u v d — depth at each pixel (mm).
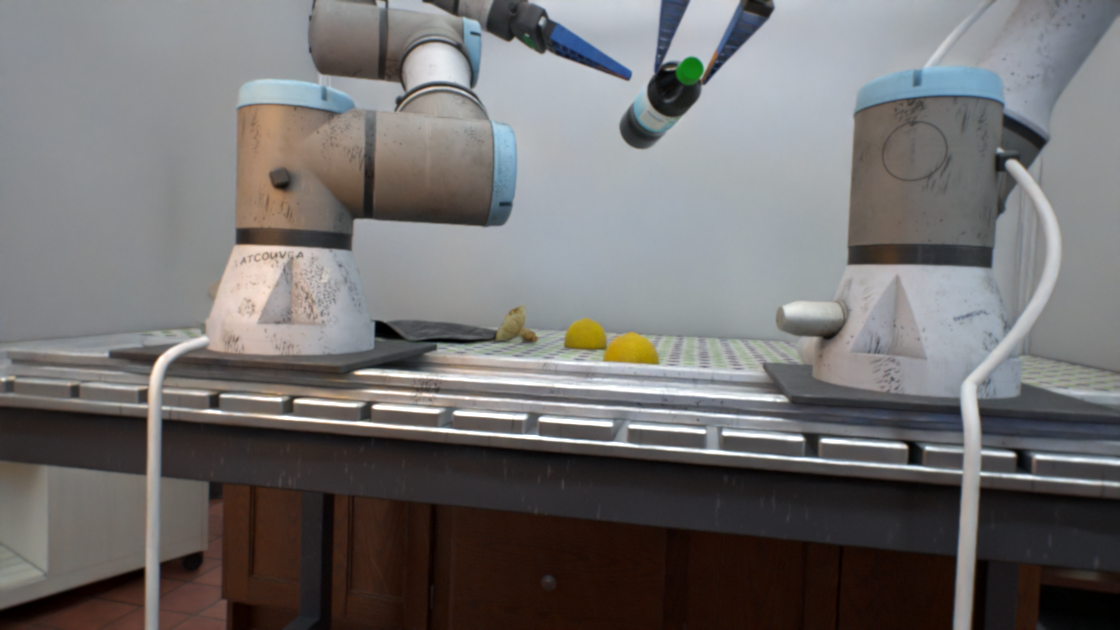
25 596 1710
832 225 1200
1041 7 519
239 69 1125
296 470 494
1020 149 529
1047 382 743
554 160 1287
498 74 1302
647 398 448
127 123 911
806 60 1199
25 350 538
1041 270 1103
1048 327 1073
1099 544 400
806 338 780
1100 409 401
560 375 597
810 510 430
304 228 535
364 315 566
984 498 411
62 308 829
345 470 487
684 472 443
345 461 487
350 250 577
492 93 1305
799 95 1203
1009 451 404
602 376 591
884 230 459
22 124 770
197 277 1051
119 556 1880
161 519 1964
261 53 1179
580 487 456
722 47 838
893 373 437
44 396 522
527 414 463
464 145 564
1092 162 973
